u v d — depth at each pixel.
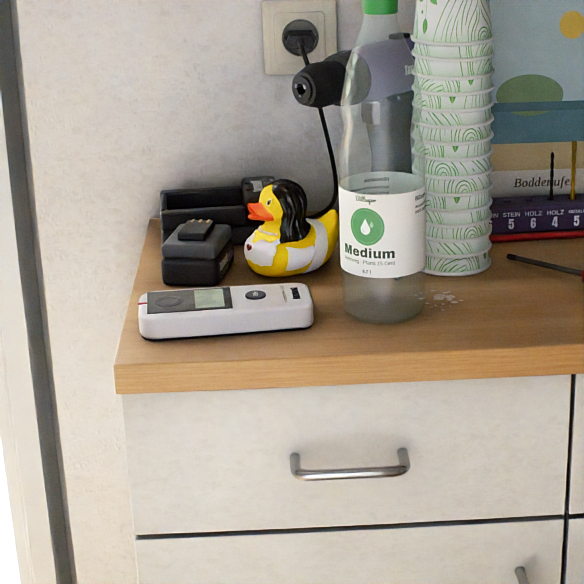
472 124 1.223
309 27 1.421
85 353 1.543
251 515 1.168
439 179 1.242
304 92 1.249
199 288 1.194
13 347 1.538
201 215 1.364
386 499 1.167
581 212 1.389
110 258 1.504
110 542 1.633
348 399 1.132
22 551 1.758
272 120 1.456
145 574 1.185
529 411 1.143
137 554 1.178
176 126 1.454
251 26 1.419
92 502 1.612
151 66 1.430
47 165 1.464
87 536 1.628
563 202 1.391
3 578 2.388
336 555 1.186
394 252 1.135
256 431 1.140
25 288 1.536
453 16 1.189
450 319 1.168
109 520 1.622
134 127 1.453
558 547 1.192
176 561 1.182
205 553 1.180
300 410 1.134
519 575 1.184
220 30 1.419
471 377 1.111
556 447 1.156
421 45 1.215
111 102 1.442
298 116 1.455
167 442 1.140
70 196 1.477
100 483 1.603
